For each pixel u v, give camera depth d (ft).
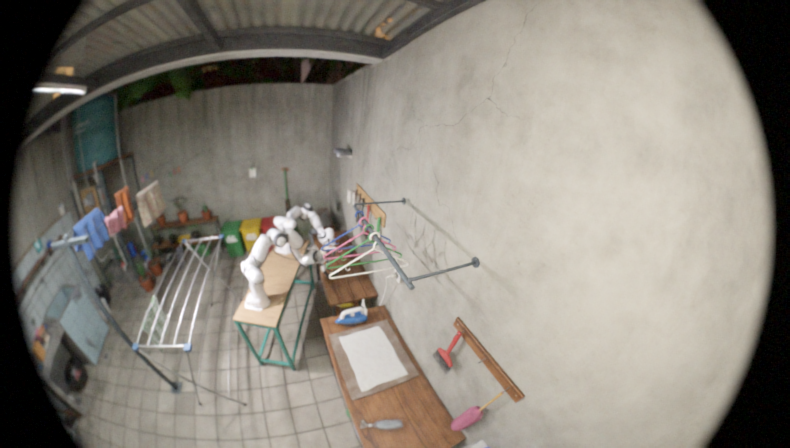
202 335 5.789
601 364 1.153
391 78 4.125
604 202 1.226
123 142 5.218
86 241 1.370
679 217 0.646
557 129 1.500
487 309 2.532
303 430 4.155
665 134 0.649
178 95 5.223
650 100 0.678
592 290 1.343
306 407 4.803
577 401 1.273
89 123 2.431
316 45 3.402
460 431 2.965
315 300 8.668
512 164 2.028
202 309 6.766
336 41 3.510
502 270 2.296
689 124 0.434
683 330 0.517
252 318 4.590
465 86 2.397
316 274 10.098
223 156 8.692
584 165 1.342
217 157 8.557
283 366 5.821
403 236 4.453
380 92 4.699
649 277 0.877
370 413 3.252
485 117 2.231
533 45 1.428
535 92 1.596
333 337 4.694
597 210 1.290
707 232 0.420
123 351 3.405
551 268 1.732
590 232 1.363
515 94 1.803
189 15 1.194
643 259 0.934
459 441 2.778
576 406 1.265
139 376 3.141
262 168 9.938
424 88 3.175
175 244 8.159
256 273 4.374
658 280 0.802
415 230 3.996
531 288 1.945
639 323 0.906
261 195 10.549
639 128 0.836
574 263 1.512
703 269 0.439
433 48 2.764
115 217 2.336
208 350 5.387
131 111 4.859
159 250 8.508
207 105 7.152
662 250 0.785
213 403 3.900
